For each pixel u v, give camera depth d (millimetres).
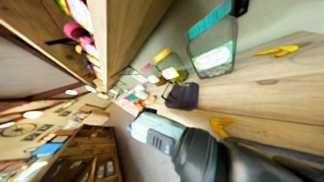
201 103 185
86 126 1845
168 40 296
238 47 242
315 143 72
